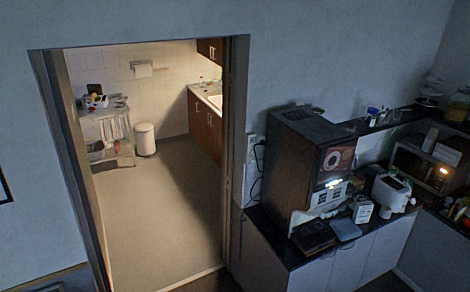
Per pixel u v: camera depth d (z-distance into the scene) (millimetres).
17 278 1721
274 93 2028
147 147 4477
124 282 2769
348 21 2062
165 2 1461
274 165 2073
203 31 1613
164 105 4651
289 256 1996
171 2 1474
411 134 3081
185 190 3914
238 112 2080
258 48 1819
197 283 2786
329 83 2235
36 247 1694
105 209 3567
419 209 2519
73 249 1813
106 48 3924
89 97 3660
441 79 2685
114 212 3530
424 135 2871
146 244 3148
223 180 2549
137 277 2817
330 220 2285
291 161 1890
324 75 2175
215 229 3358
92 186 2679
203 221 3456
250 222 2277
